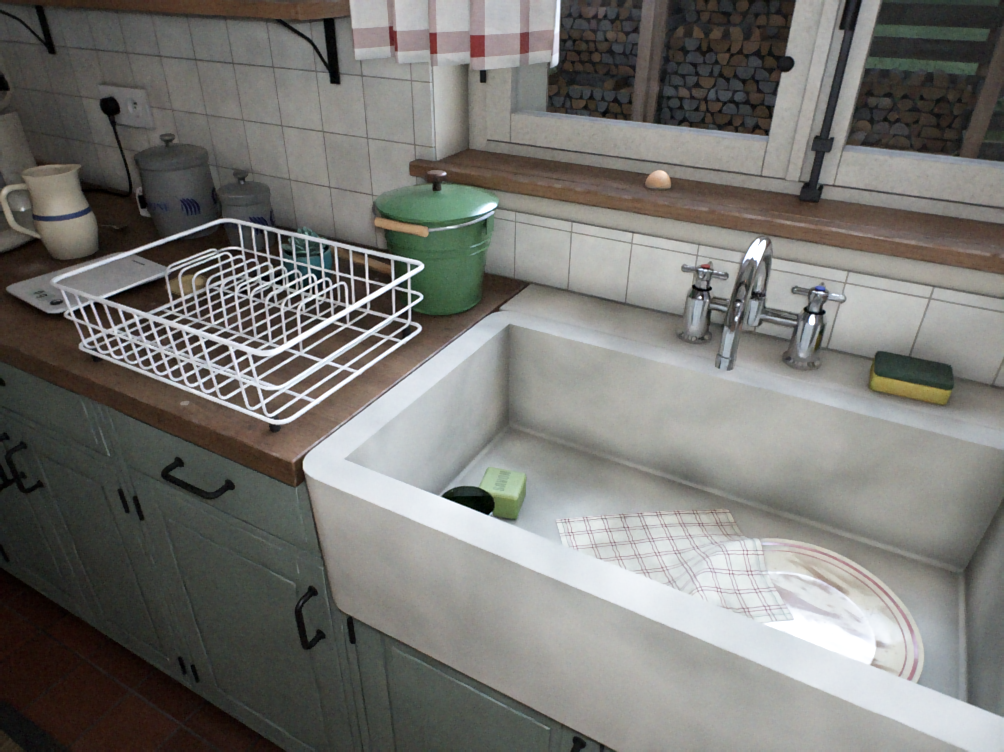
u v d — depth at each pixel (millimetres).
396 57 994
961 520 906
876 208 1033
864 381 979
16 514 1503
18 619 1731
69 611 1626
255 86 1383
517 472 1037
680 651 626
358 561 828
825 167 1047
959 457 874
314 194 1436
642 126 1164
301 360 1019
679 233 1101
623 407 1089
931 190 994
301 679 1164
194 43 1411
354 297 1113
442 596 775
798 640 605
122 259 1305
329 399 930
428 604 797
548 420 1175
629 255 1151
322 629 1043
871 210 1024
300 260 1191
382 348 1052
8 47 1715
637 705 694
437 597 780
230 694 1368
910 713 547
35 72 1707
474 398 1083
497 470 1041
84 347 1049
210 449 895
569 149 1234
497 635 758
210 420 886
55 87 1695
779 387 963
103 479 1190
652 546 966
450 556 731
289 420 847
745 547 911
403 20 973
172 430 922
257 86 1380
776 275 1048
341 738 1189
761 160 1087
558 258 1220
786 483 1007
